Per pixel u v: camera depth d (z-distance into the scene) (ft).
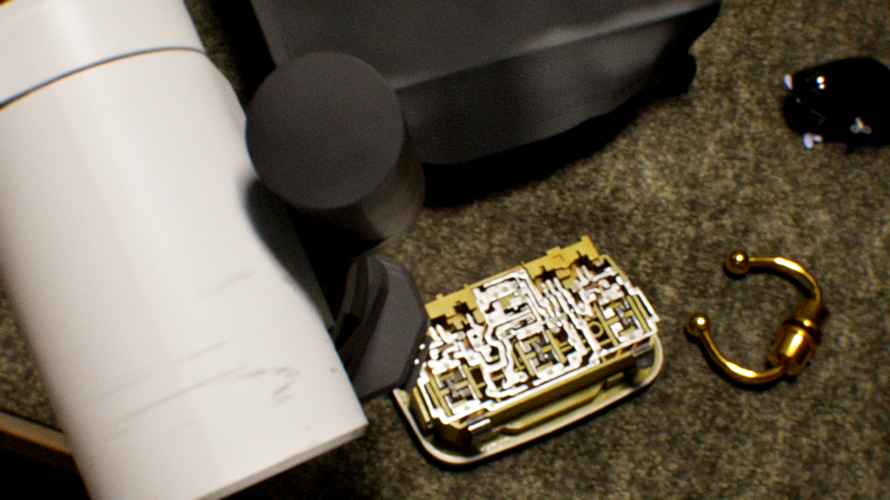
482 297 2.150
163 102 1.035
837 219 2.398
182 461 0.987
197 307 1.002
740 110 2.477
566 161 2.396
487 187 2.360
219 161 1.052
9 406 2.115
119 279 0.997
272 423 1.002
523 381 2.105
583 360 2.170
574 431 2.184
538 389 2.093
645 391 2.225
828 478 2.189
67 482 3.520
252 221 1.055
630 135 2.432
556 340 2.164
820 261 2.359
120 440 1.000
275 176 1.004
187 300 1.001
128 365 0.994
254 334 1.016
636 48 2.249
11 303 1.061
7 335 2.164
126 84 1.023
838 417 2.236
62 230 1.004
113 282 0.997
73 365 1.012
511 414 2.119
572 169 2.391
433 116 2.169
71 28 1.018
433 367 2.158
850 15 2.596
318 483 2.110
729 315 2.298
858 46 2.566
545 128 2.246
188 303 1.001
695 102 2.475
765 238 2.368
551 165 2.390
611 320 2.166
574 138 2.418
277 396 1.010
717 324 2.289
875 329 2.312
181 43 1.074
